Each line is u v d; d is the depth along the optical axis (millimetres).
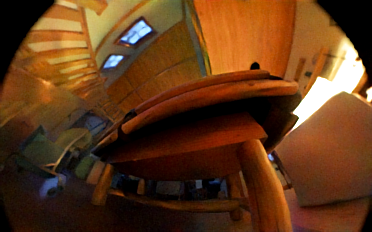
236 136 322
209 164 504
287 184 980
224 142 328
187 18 693
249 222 364
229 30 533
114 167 713
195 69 2461
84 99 893
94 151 530
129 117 414
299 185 264
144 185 1096
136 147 573
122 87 3638
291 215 187
